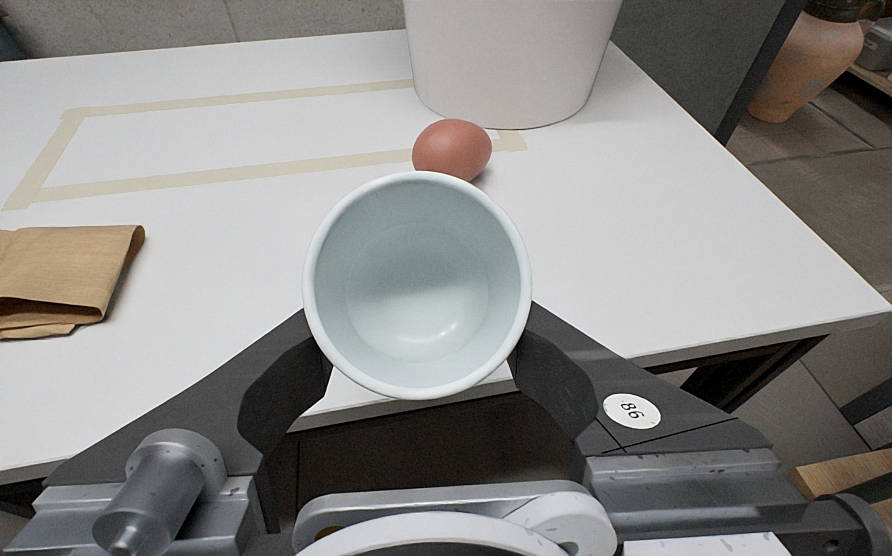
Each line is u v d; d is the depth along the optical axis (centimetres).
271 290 32.9
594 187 40.5
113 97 51.9
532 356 14.3
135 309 31.9
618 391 11.1
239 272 34.1
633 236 36.4
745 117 198.3
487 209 14.6
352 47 60.5
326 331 14.2
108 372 28.6
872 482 55.4
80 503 8.3
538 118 46.0
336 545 6.0
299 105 50.4
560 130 46.7
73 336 30.4
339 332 16.1
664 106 49.8
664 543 8.1
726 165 42.6
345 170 42.4
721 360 35.4
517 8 36.9
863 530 8.4
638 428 9.9
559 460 102.3
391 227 20.3
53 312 30.6
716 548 8.0
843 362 118.3
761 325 30.6
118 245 33.1
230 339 30.2
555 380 13.5
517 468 101.2
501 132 46.5
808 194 163.4
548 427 107.3
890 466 70.1
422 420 108.7
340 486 99.0
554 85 43.3
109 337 30.3
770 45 121.7
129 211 38.8
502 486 7.0
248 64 57.3
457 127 36.4
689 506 8.3
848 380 114.9
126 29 96.5
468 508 6.8
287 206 39.1
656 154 43.8
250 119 48.6
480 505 6.8
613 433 9.7
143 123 48.2
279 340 13.7
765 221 37.4
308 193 40.2
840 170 172.7
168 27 97.6
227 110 49.8
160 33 98.2
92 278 30.9
